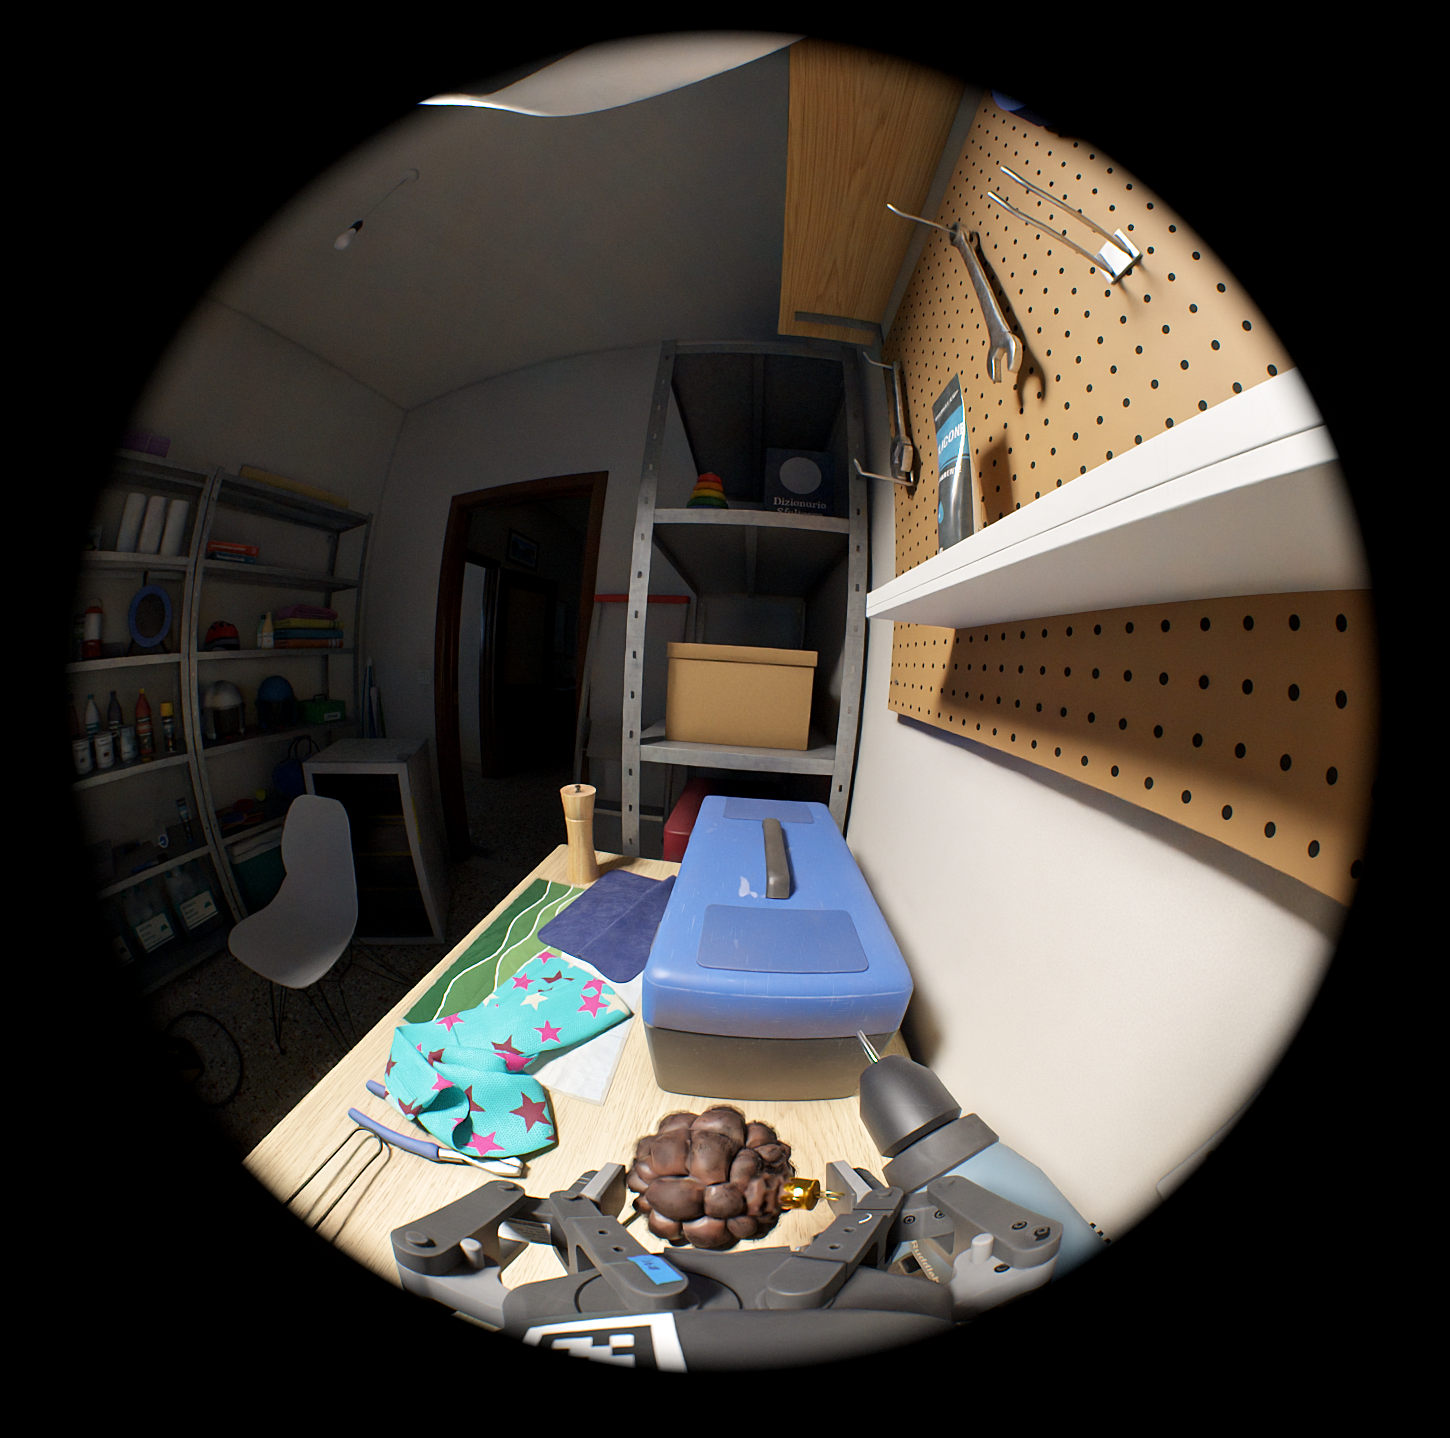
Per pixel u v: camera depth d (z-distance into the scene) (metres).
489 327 1.123
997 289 0.142
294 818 0.700
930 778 0.403
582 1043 0.279
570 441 1.564
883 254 0.297
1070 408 0.130
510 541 3.290
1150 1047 0.051
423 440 1.611
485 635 3.205
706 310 1.231
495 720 3.301
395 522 1.677
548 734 4.064
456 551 1.696
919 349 0.318
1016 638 0.232
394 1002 0.785
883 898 0.485
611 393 1.523
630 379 1.508
